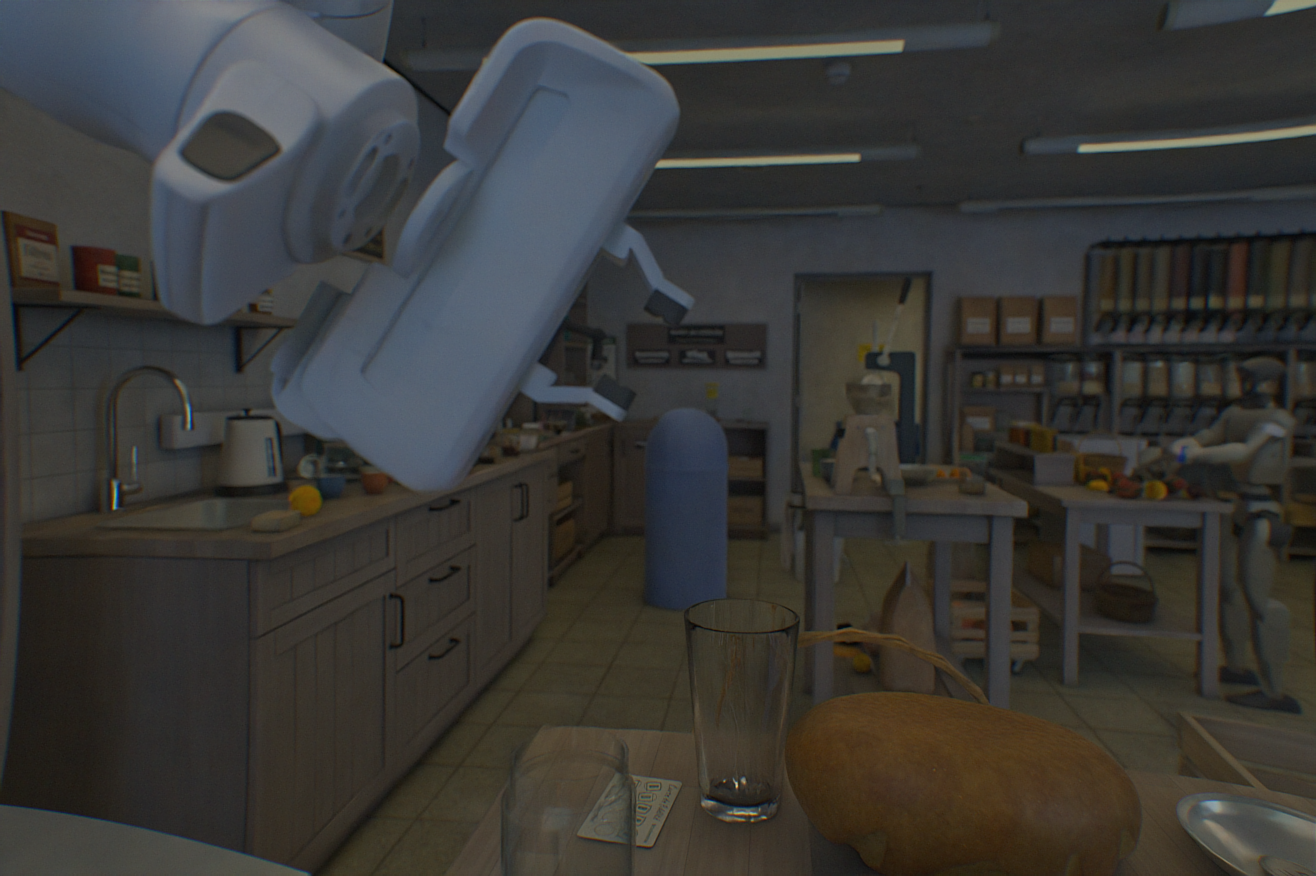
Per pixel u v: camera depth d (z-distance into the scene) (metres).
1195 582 5.023
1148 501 3.222
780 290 6.292
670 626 3.976
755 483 6.363
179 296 0.292
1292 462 5.619
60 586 1.731
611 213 0.335
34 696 1.747
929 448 6.213
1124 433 5.802
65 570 1.728
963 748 0.495
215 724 1.706
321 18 0.369
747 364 6.311
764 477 6.081
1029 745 0.511
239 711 1.699
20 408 1.869
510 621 3.288
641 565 5.222
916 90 3.716
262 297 2.396
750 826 0.593
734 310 6.345
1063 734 0.543
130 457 2.143
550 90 0.333
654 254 6.401
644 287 6.425
